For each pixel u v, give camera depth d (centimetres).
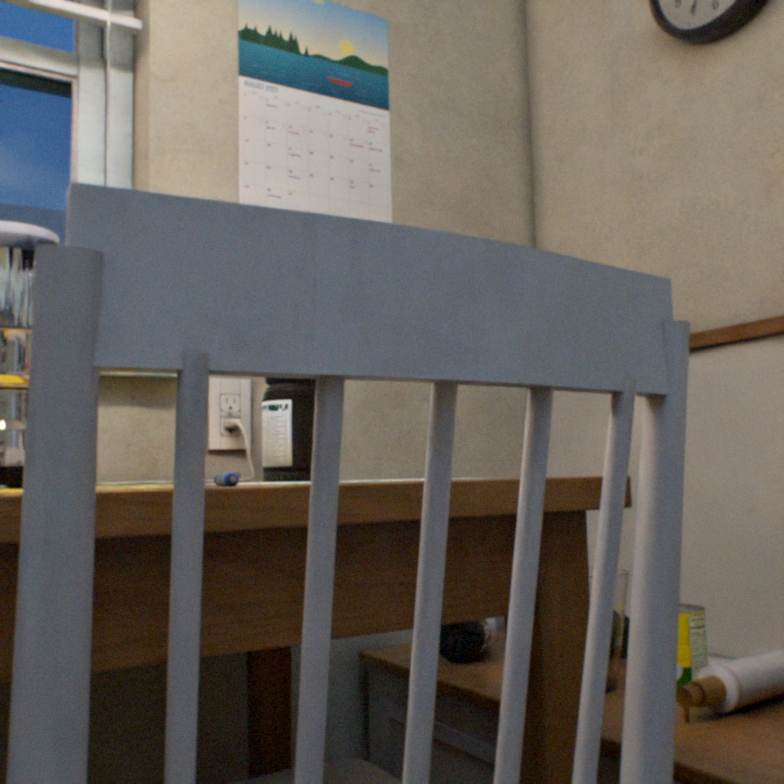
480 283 43.4
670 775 53.6
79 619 33.6
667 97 145.7
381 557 64.3
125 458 127.3
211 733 129.9
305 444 108.2
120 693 123.6
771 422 124.5
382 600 64.0
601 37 160.0
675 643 53.6
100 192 34.7
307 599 39.9
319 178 149.4
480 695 112.2
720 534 131.5
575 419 160.3
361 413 149.2
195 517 36.0
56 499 33.0
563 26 169.4
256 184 142.9
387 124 158.1
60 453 33.0
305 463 107.9
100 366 34.1
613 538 50.5
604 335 49.4
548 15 173.5
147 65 136.6
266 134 144.8
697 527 135.3
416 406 155.4
